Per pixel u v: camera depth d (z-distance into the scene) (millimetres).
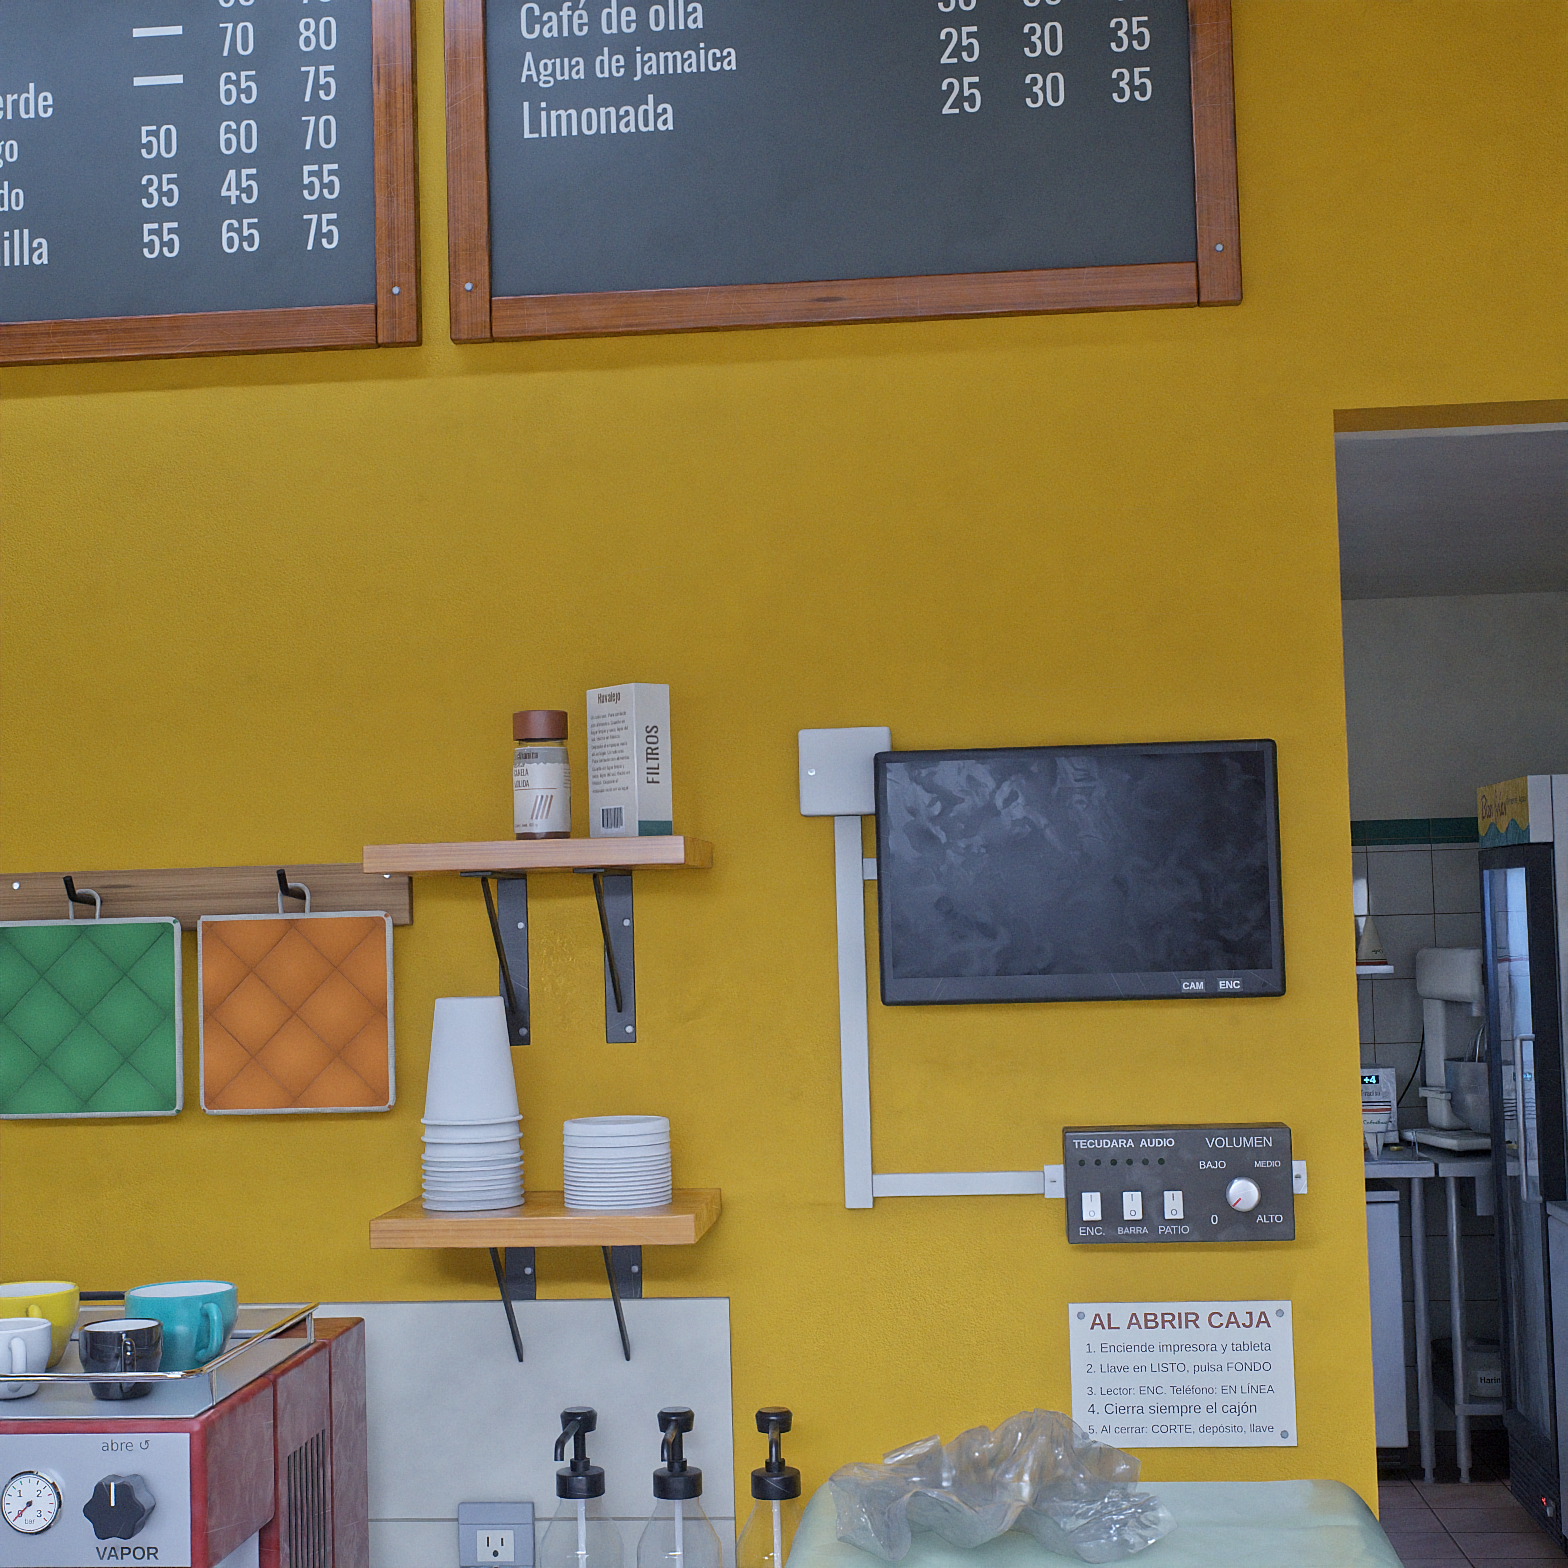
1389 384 2173
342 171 2259
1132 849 2110
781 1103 2189
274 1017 2180
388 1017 2170
